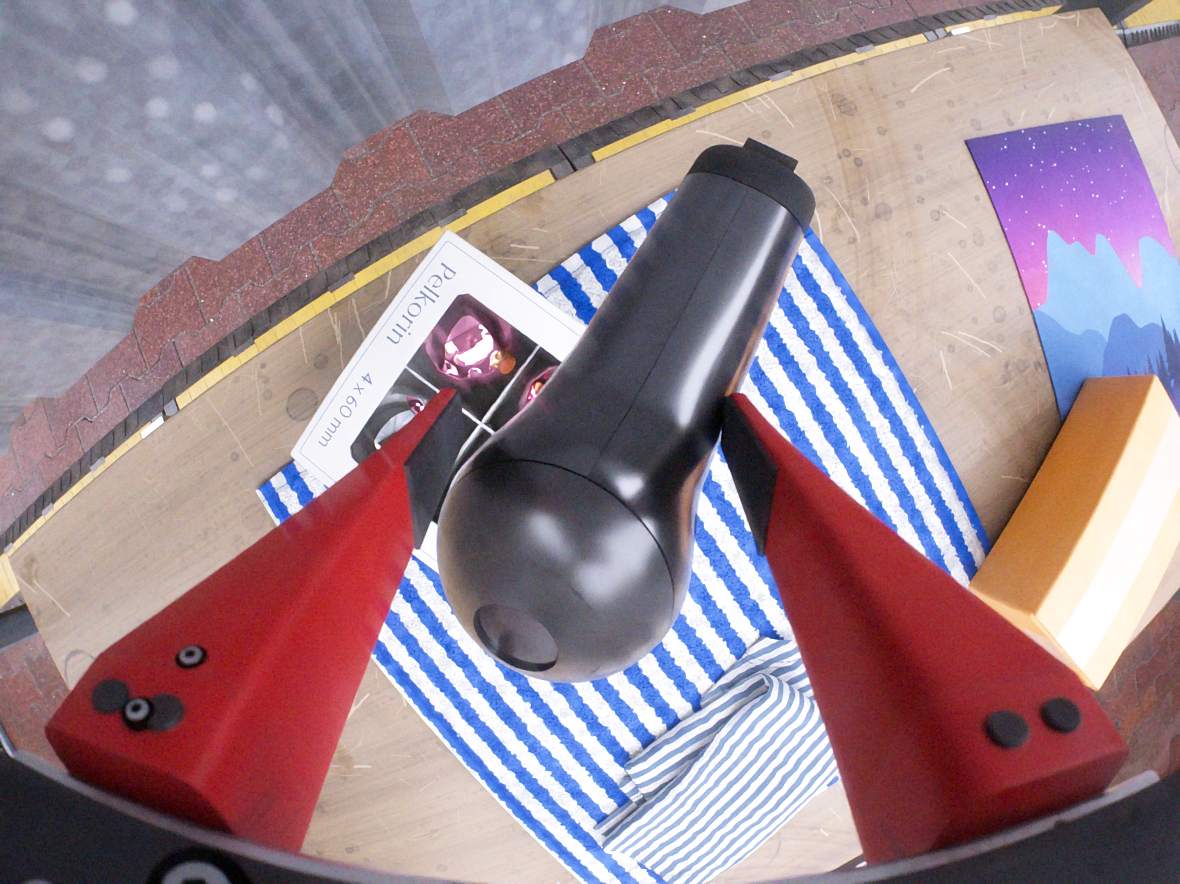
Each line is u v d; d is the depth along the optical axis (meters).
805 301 0.398
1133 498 0.328
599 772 0.408
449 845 0.412
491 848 0.413
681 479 0.125
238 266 1.217
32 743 1.246
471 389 0.388
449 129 1.221
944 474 0.407
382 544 0.087
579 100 1.229
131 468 0.390
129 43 0.125
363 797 0.408
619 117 1.233
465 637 0.401
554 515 0.116
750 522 0.111
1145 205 0.407
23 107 0.111
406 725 0.406
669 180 0.395
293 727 0.055
